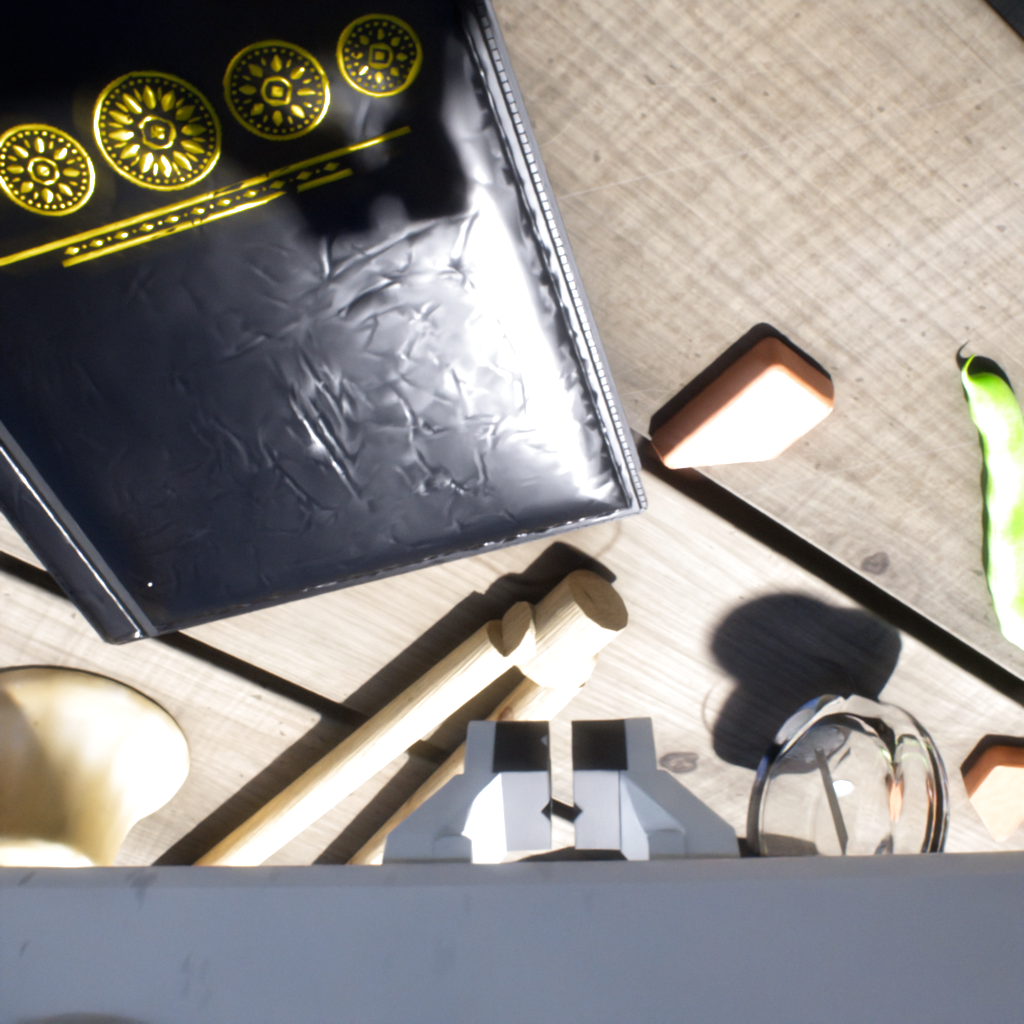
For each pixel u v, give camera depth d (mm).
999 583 371
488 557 369
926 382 332
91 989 161
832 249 304
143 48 238
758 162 288
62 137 249
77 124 247
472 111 252
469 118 252
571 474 315
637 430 340
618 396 324
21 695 390
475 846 208
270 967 163
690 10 264
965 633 400
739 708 421
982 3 265
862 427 342
